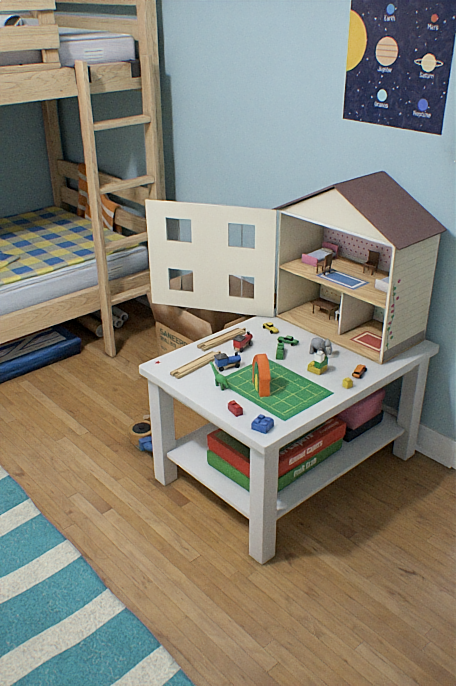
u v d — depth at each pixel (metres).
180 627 1.888
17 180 3.823
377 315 2.479
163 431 2.307
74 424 2.754
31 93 2.611
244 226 2.958
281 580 2.033
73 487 2.412
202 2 2.707
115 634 1.858
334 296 2.611
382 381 2.149
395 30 2.114
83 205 3.739
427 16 2.021
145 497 2.363
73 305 3.092
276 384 2.111
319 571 2.063
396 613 1.925
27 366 3.099
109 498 2.360
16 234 3.460
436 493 2.371
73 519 2.269
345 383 2.087
